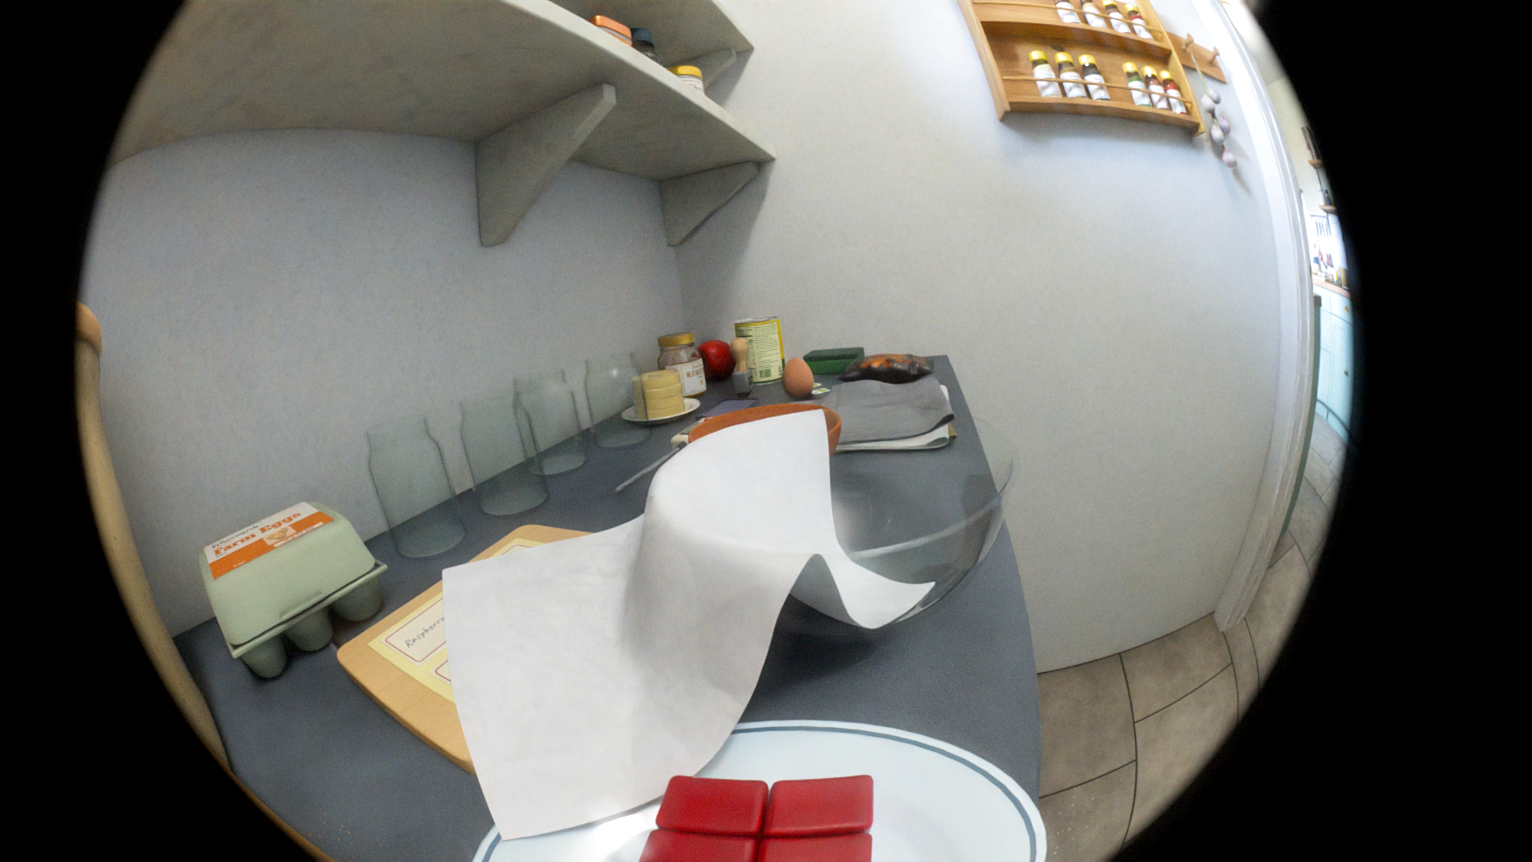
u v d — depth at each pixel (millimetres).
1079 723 534
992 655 149
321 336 312
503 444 520
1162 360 602
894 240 794
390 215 383
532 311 584
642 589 187
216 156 170
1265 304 406
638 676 159
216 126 151
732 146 725
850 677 165
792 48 783
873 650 178
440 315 449
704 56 818
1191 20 295
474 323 494
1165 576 613
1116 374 657
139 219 83
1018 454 765
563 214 647
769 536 235
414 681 146
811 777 105
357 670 141
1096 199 617
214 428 192
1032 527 769
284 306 272
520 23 264
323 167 298
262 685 99
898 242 792
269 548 156
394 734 118
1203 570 543
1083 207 633
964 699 130
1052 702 658
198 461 169
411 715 122
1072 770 400
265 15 93
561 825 80
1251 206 382
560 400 623
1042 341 716
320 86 218
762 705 158
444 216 452
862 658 175
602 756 117
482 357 502
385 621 191
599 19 462
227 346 212
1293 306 283
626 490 421
